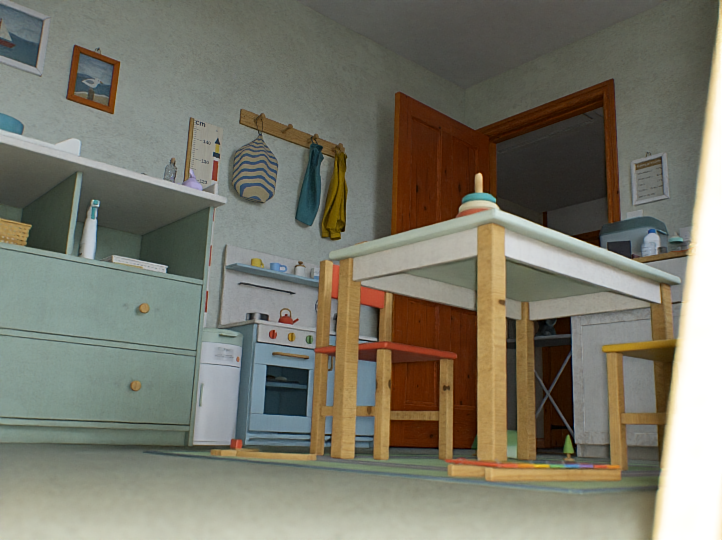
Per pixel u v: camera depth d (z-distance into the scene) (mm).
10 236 2247
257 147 3458
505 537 450
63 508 516
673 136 3620
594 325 3166
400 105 3996
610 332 3101
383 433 1657
